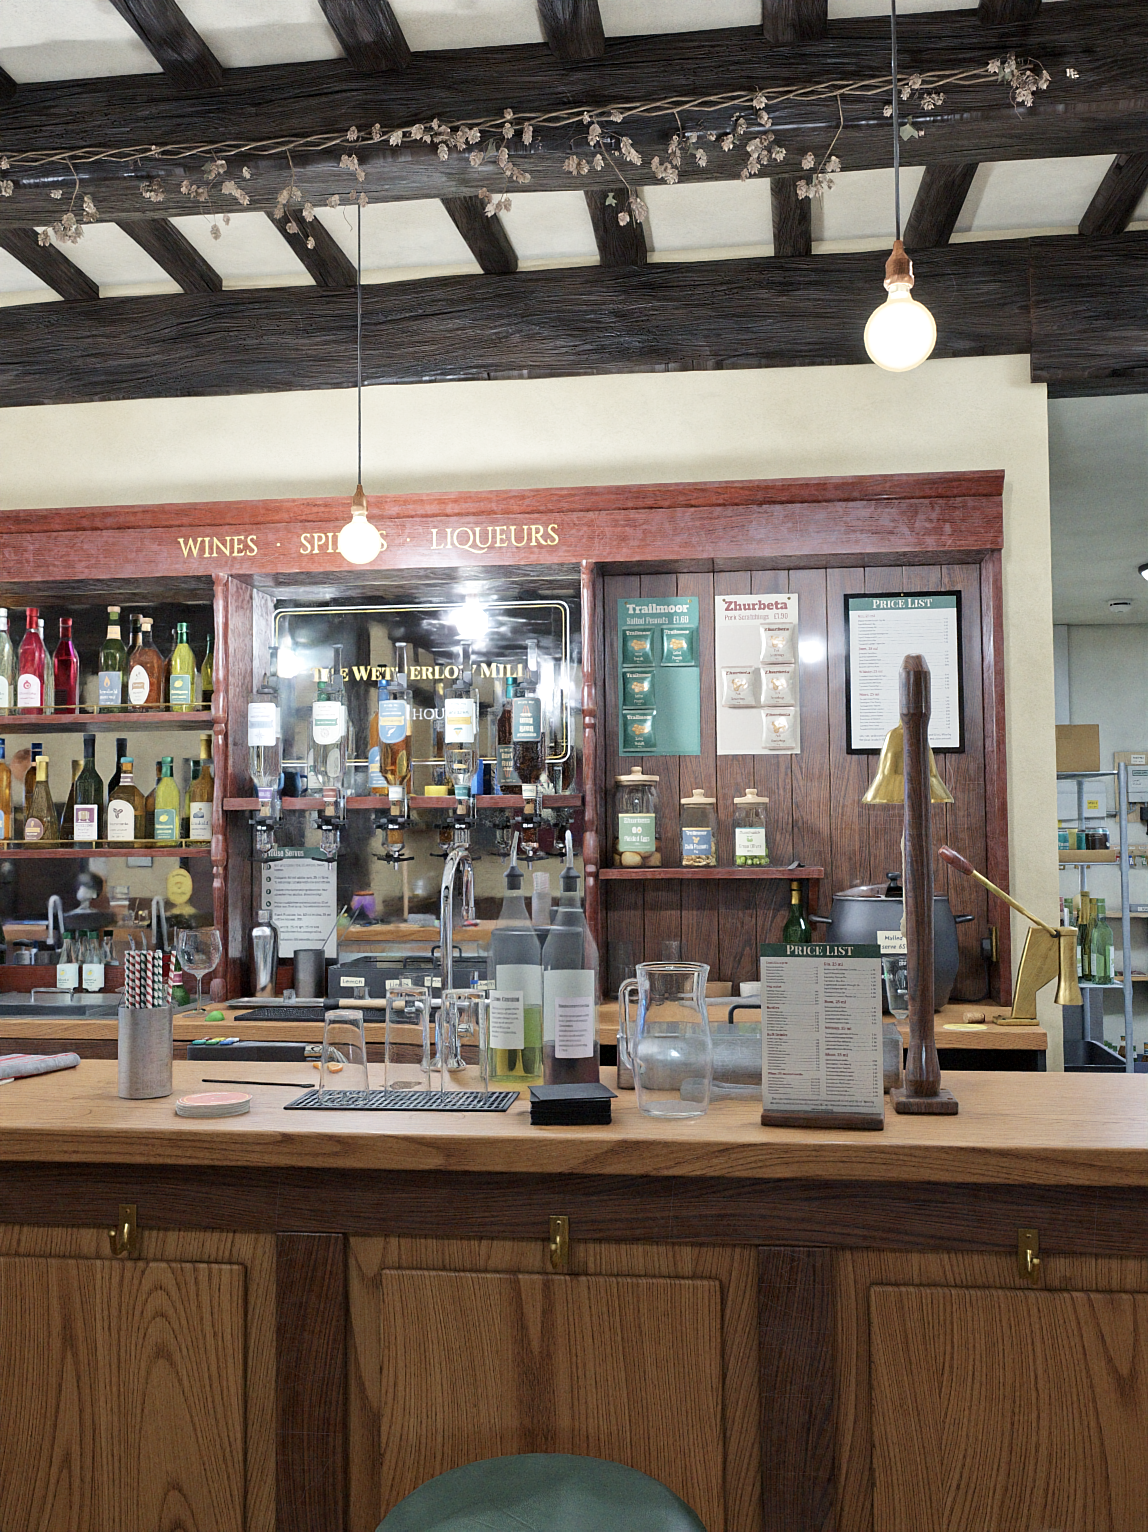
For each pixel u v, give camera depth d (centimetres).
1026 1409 171.8
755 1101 193.4
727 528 359.2
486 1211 181.1
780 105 276.6
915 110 273.6
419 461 392.8
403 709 356.5
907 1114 183.8
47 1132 180.9
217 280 398.7
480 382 391.5
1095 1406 170.8
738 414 381.7
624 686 378.9
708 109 275.9
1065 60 270.2
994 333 371.1
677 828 377.2
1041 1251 172.0
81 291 401.8
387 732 355.7
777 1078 179.9
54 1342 188.3
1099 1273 172.7
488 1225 180.9
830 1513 173.8
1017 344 370.2
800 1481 174.4
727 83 278.3
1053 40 270.7
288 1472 182.9
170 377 401.7
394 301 394.5
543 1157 172.4
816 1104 178.6
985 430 372.9
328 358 396.3
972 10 273.1
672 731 378.2
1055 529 560.1
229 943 375.6
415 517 369.9
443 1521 140.7
